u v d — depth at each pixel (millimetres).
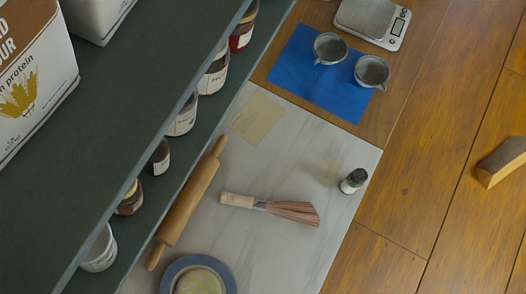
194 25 514
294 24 1524
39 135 458
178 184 778
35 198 437
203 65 499
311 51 1492
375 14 1529
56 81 433
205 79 778
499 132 2497
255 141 1374
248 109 1407
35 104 422
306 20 1532
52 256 421
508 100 2568
